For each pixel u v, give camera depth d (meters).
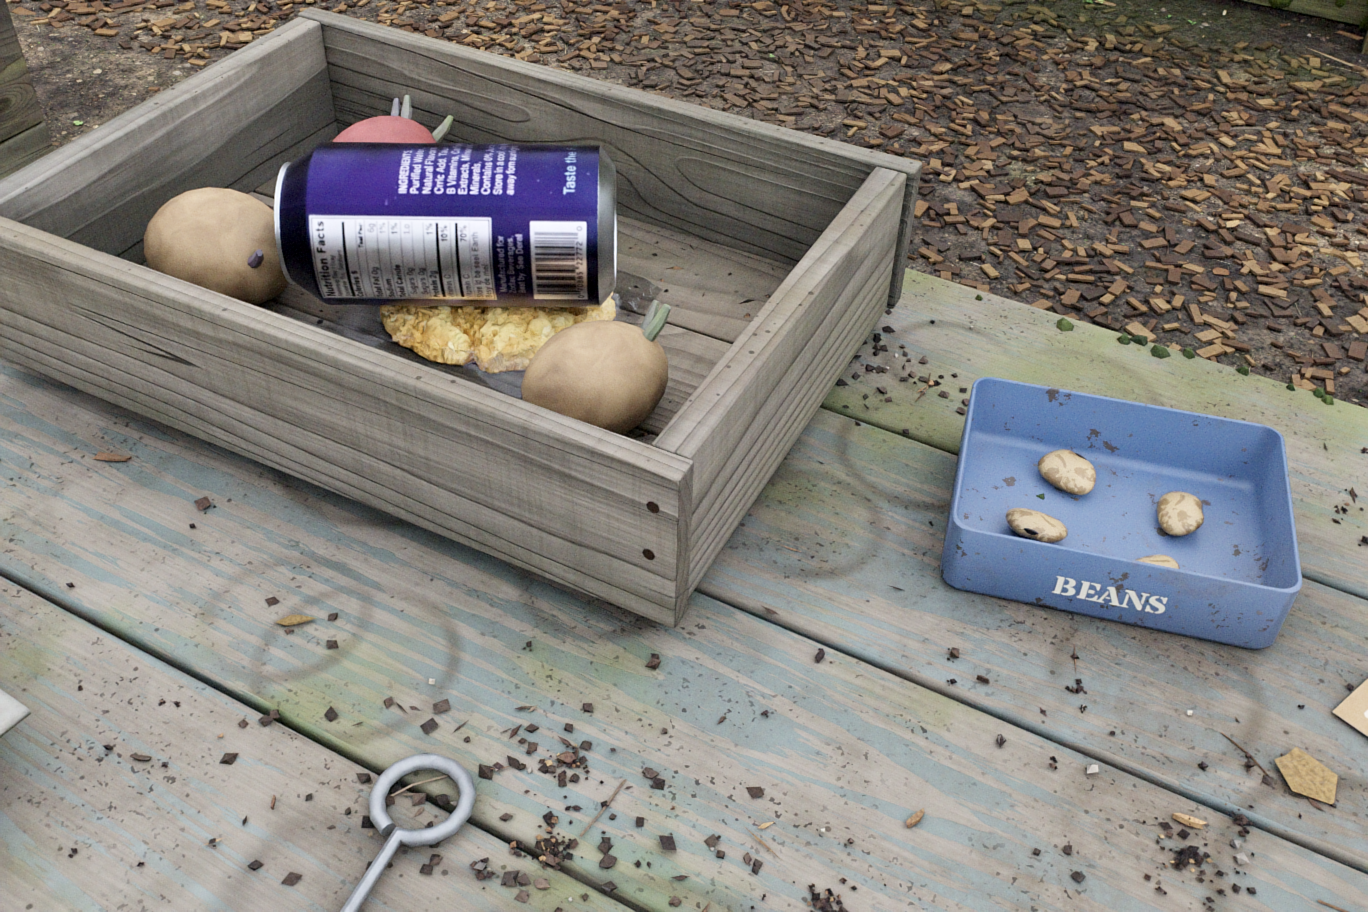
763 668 0.420
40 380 0.521
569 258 0.465
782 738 0.399
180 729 0.397
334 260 0.464
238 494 0.474
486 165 0.465
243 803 0.378
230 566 0.447
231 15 2.666
